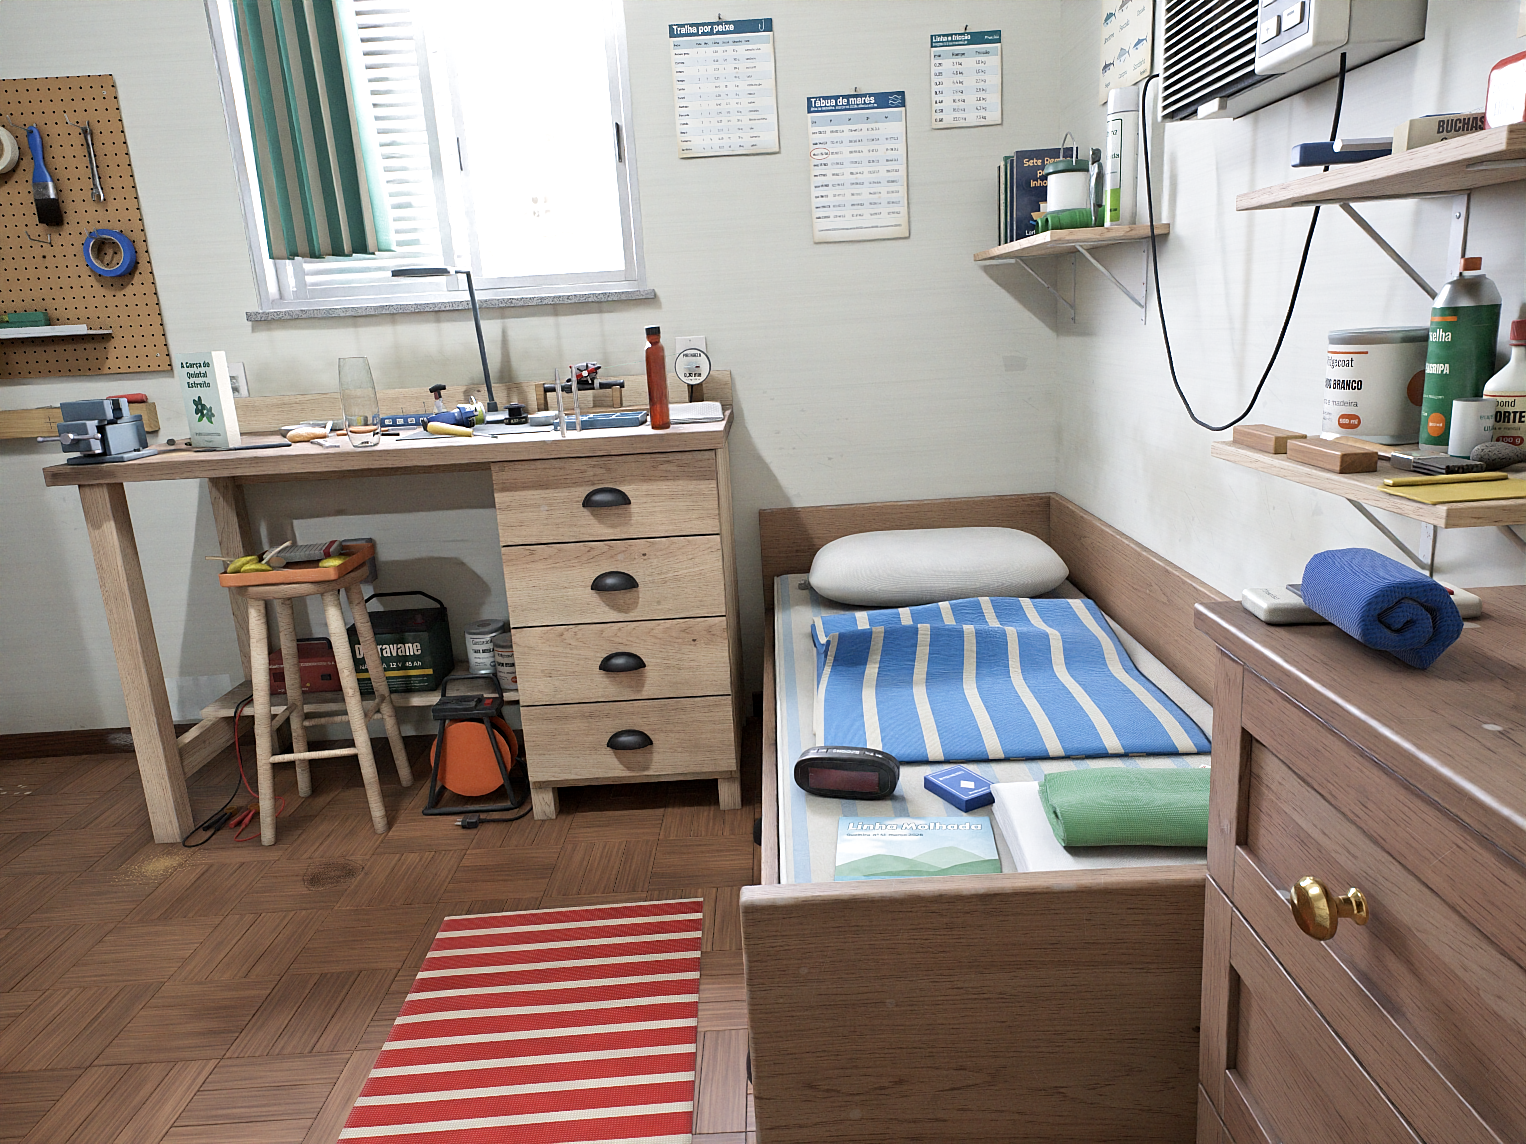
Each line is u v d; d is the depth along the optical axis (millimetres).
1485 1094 489
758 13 2487
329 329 2662
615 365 2682
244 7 2334
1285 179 1468
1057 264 2622
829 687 1825
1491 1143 475
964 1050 938
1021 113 2539
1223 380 1700
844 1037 935
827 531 2735
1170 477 1949
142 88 2530
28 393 2702
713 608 2234
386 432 2347
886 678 1854
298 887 2147
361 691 2616
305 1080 1588
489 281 2654
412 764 2726
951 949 914
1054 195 2204
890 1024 932
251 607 2243
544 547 2203
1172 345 1905
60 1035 1734
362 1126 1481
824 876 1255
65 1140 1503
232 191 2584
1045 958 916
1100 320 2307
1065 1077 945
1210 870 772
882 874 1245
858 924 909
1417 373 1111
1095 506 2418
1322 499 1414
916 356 2676
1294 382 1471
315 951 1919
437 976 1812
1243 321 1618
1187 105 1539
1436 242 1150
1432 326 1050
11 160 2519
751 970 919
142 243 2593
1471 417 969
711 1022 1657
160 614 2842
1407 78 1187
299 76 2404
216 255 2620
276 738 2838
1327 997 613
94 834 2446
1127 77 2041
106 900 2148
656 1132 1436
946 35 2493
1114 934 910
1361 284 1296
